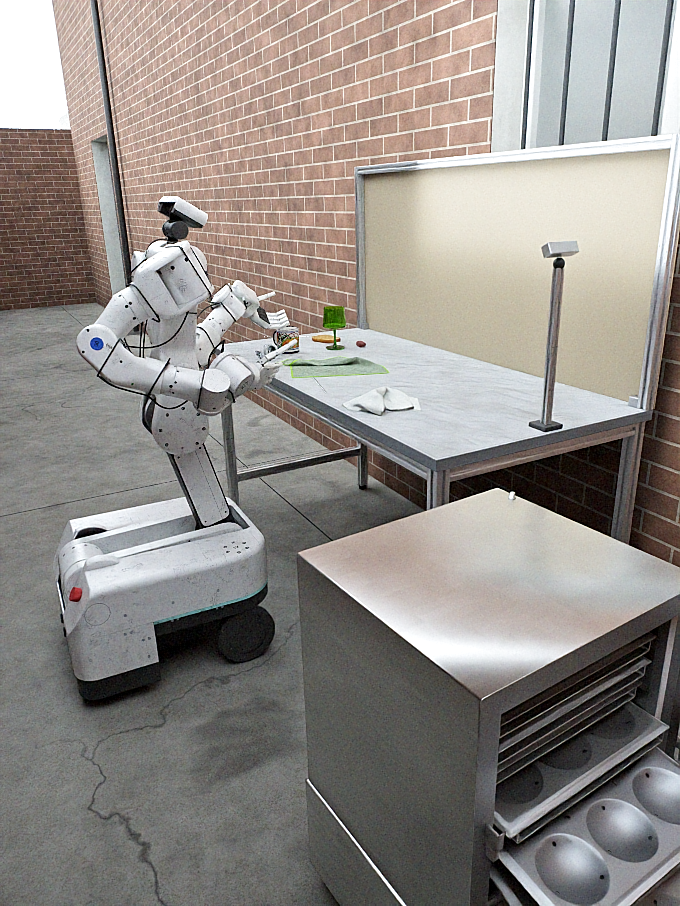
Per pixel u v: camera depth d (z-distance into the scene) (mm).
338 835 1245
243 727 1851
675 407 1872
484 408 1890
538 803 959
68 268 9704
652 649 1098
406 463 1662
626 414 1810
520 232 2155
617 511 1962
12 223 9213
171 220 1847
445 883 969
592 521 2219
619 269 1859
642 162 1738
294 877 1437
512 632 931
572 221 1968
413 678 925
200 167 4913
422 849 1004
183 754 1765
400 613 979
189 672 2073
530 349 2213
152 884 1430
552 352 1645
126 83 6260
